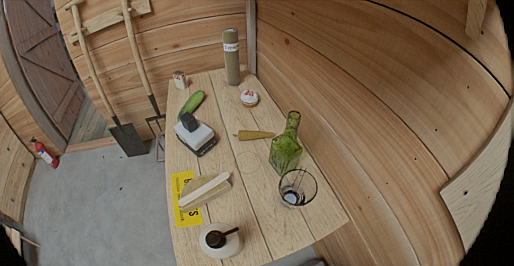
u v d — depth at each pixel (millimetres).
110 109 732
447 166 90
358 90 269
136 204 700
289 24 446
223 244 178
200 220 324
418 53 133
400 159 183
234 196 376
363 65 244
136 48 638
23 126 521
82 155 905
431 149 123
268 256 252
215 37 806
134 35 610
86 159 883
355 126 291
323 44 336
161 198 752
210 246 174
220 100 672
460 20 52
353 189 304
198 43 797
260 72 786
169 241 567
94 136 1074
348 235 306
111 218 595
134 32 648
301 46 422
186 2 654
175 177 414
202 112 621
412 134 161
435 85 115
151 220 642
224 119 589
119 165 890
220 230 209
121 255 439
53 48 906
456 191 56
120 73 737
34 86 606
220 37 814
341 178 348
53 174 688
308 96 448
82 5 448
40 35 651
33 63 592
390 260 140
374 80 227
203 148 460
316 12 323
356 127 289
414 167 153
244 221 323
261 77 788
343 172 340
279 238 284
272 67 641
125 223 596
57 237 317
